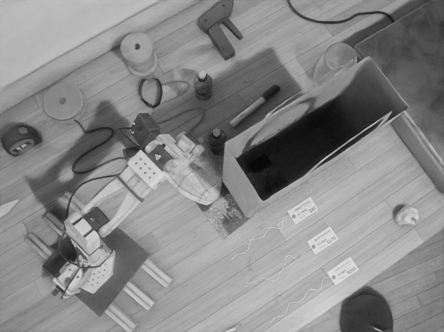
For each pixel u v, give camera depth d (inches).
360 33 36.80
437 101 32.40
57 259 31.36
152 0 23.58
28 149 34.21
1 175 33.84
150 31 36.75
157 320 31.40
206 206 33.29
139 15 34.27
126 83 35.65
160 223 33.03
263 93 35.10
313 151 34.36
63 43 22.42
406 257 67.75
